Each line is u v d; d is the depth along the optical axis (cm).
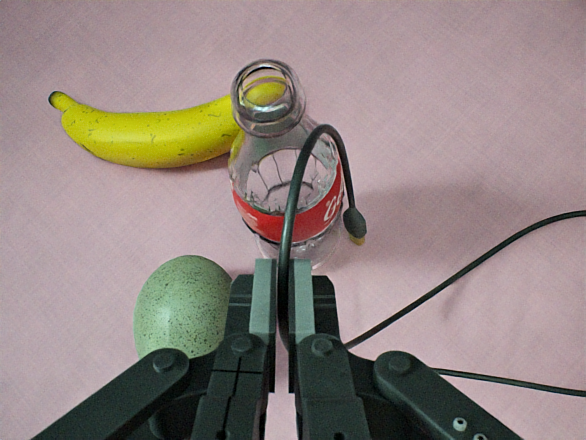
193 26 39.3
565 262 32.3
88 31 40.1
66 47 39.9
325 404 11.7
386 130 35.6
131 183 36.5
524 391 30.7
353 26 37.9
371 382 13.6
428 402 12.4
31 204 36.9
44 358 34.0
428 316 32.3
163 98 38.0
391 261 33.4
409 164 34.9
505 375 31.0
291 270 16.9
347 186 27.5
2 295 35.4
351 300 33.0
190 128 32.8
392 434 13.6
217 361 13.5
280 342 32.8
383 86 36.5
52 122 38.4
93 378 33.4
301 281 16.5
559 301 31.7
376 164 35.1
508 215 33.4
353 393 12.7
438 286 31.4
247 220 25.4
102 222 36.0
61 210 36.5
